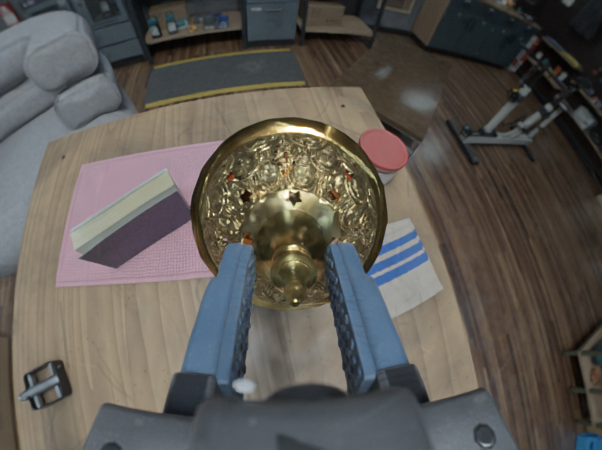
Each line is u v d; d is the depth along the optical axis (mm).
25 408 247
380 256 421
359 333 59
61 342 305
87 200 403
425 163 1653
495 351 1195
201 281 379
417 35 2405
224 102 528
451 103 2030
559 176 1939
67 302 332
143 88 1697
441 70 1480
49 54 529
